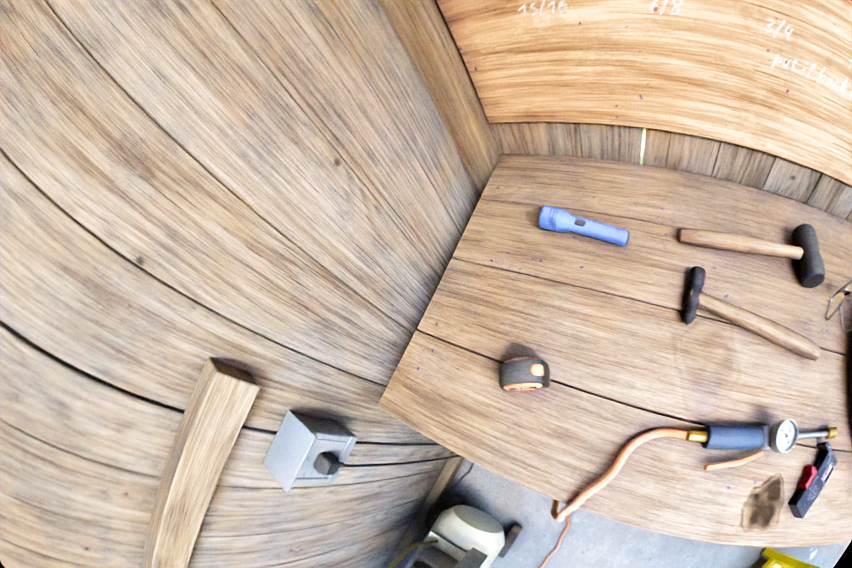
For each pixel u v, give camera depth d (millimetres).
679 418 266
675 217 398
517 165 638
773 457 139
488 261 543
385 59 431
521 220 555
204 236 285
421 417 445
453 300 535
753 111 219
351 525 629
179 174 244
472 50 455
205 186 273
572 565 665
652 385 308
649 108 366
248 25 244
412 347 522
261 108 300
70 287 158
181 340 277
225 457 293
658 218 416
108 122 160
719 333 281
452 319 516
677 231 386
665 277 367
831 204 163
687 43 226
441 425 424
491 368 438
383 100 454
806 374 151
